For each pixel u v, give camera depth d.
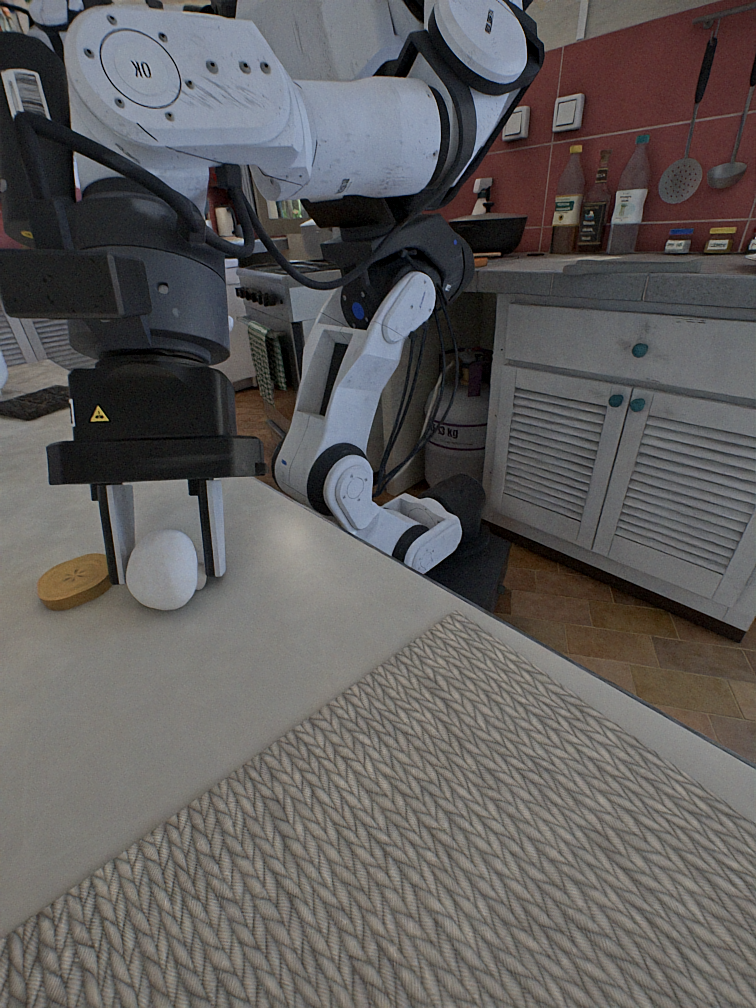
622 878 0.146
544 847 0.155
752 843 0.152
